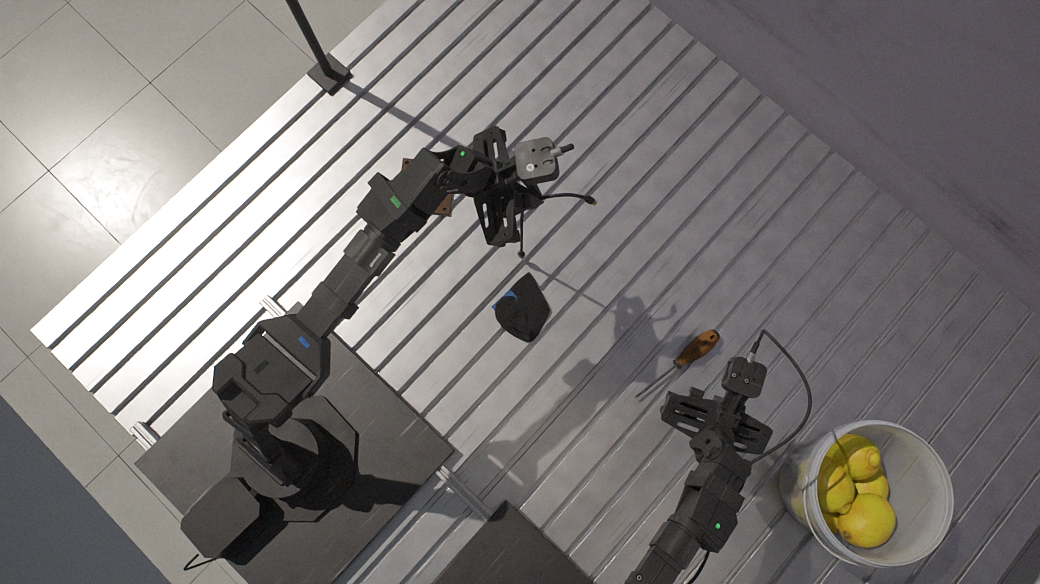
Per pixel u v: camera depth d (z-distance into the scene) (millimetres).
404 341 1335
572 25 1455
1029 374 1320
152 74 2322
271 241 1359
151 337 1332
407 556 1247
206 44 2345
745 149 1404
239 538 1201
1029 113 1131
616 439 1290
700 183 1389
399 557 1246
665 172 1393
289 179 1384
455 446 1285
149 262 1349
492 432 1303
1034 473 1296
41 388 2117
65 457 2077
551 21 1457
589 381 1311
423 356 1317
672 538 876
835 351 1325
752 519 1264
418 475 1249
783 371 1317
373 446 1258
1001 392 1313
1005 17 1039
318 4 2378
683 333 1330
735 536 1258
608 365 1317
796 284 1363
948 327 1336
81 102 2300
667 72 1449
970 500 1285
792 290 1360
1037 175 1210
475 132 1407
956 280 1354
